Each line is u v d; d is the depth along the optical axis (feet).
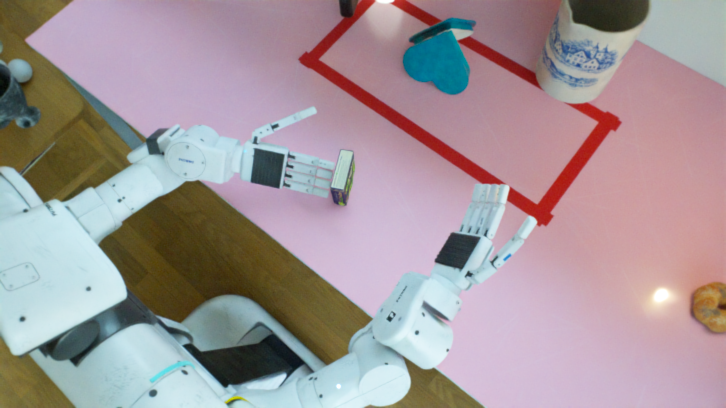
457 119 3.712
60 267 1.520
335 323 5.751
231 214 6.283
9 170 2.224
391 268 3.328
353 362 2.652
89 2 4.255
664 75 3.777
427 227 3.421
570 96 3.622
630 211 3.405
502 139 3.638
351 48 3.978
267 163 3.330
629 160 3.540
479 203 2.834
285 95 3.845
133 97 3.893
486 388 3.040
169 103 3.860
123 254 6.150
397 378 2.577
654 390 2.999
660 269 3.256
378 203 3.498
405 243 3.386
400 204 3.488
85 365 1.709
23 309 1.409
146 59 4.018
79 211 3.126
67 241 1.581
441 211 3.458
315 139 3.698
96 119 6.862
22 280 1.460
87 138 5.708
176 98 3.874
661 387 3.003
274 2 4.176
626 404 2.978
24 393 5.609
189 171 3.228
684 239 3.321
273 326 4.528
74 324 1.511
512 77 3.823
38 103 5.323
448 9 4.079
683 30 3.602
